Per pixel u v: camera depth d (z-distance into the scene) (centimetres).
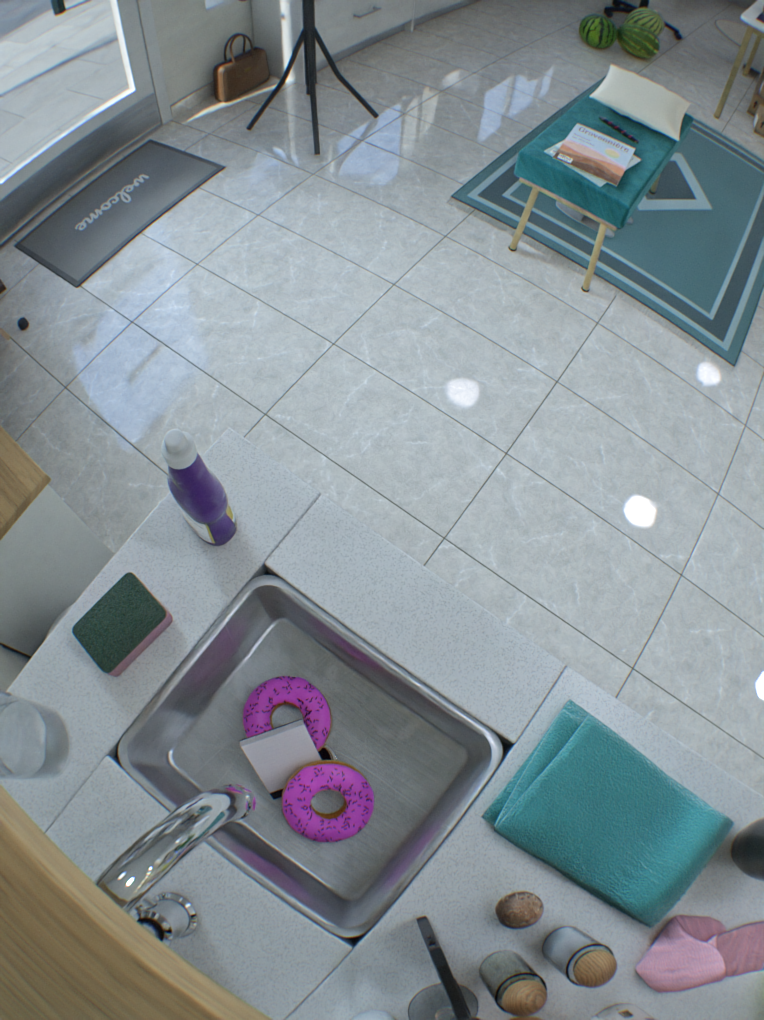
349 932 50.9
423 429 177.7
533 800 55.2
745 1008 44.0
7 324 191.8
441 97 253.0
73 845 52.7
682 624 156.3
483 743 62.0
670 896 49.0
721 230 224.2
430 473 172.2
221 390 181.1
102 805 55.0
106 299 195.7
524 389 184.5
